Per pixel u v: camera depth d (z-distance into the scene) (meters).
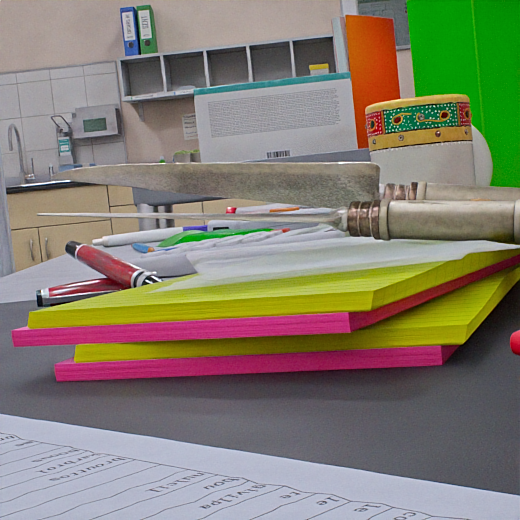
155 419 0.288
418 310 0.353
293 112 1.441
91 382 0.352
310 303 0.317
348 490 0.206
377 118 0.579
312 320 0.316
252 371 0.337
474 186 0.415
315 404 0.285
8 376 0.380
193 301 0.337
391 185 0.422
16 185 6.726
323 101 1.438
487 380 0.292
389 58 1.675
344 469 0.220
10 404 0.329
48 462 0.252
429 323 0.325
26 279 0.824
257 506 0.202
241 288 0.361
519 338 0.268
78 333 0.358
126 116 6.678
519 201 0.389
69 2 6.638
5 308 0.609
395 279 0.329
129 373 0.350
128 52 6.383
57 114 6.691
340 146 1.441
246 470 0.227
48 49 6.668
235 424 0.272
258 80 6.613
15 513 0.214
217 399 0.305
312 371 0.331
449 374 0.305
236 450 0.247
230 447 0.250
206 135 1.452
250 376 0.333
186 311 0.338
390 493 0.202
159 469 0.235
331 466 0.223
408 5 0.765
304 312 0.317
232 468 0.230
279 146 1.446
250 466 0.230
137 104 6.669
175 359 0.345
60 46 6.663
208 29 6.610
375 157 0.585
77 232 6.155
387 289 0.315
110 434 0.273
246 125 1.447
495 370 0.304
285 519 0.193
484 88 0.705
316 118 1.440
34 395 0.340
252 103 1.444
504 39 0.709
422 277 0.338
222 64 6.616
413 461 0.223
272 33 6.593
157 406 0.304
